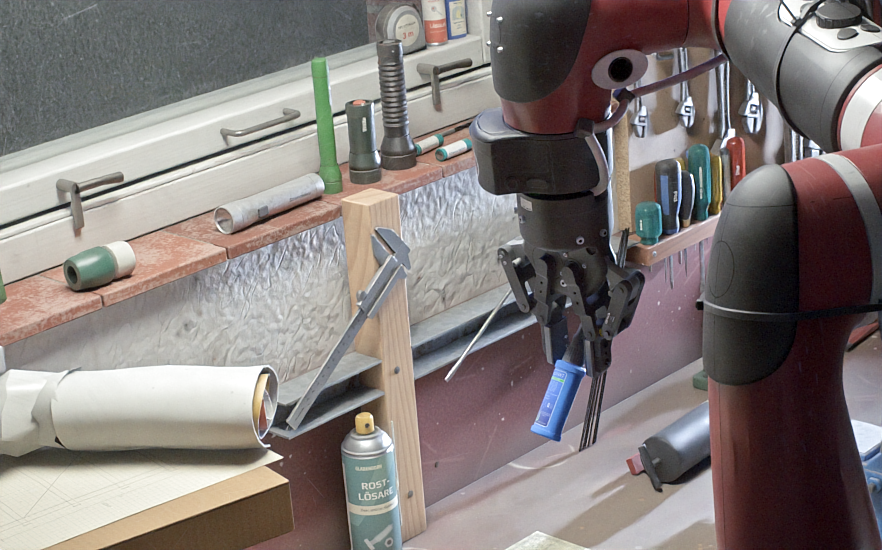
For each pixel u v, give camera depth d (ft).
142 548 4.755
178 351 6.238
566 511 7.066
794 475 3.521
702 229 7.906
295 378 6.550
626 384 7.991
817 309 3.474
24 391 5.121
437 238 7.068
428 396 7.081
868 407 7.729
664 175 7.675
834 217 3.489
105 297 5.882
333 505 6.810
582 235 4.881
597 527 6.927
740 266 3.526
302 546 6.731
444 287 7.146
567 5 4.573
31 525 4.816
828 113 4.088
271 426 6.480
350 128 6.724
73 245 6.191
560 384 5.122
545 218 4.866
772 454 3.529
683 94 7.869
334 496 6.806
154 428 5.079
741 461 3.582
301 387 6.471
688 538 6.794
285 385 6.497
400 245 6.602
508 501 7.178
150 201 6.396
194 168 6.525
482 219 7.235
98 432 5.091
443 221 7.075
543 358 7.545
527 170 4.803
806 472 3.517
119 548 4.714
